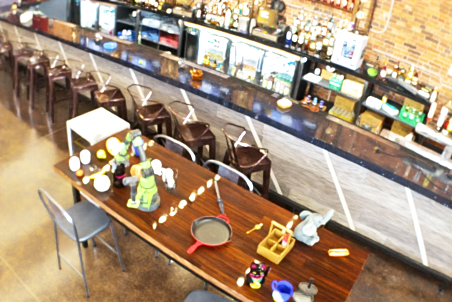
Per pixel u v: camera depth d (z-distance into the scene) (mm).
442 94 5512
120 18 7968
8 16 6084
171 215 2591
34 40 5974
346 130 3718
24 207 3577
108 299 2903
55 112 5298
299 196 4164
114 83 5122
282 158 4083
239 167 3544
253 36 6148
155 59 4615
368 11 5354
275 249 2454
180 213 2622
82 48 4852
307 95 6887
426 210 3369
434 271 3371
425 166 3373
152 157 3128
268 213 2759
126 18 7955
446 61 5253
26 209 3560
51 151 4475
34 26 5515
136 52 4764
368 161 3277
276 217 2735
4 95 5554
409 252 3649
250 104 3869
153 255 3408
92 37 5160
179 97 4542
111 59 4596
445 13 4935
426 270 3403
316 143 3502
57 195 3835
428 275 3604
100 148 3122
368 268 3627
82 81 4606
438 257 3469
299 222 2722
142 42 7783
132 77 4866
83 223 2747
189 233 2475
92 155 3021
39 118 5093
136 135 2426
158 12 7013
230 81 4311
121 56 4582
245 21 6240
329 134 3585
